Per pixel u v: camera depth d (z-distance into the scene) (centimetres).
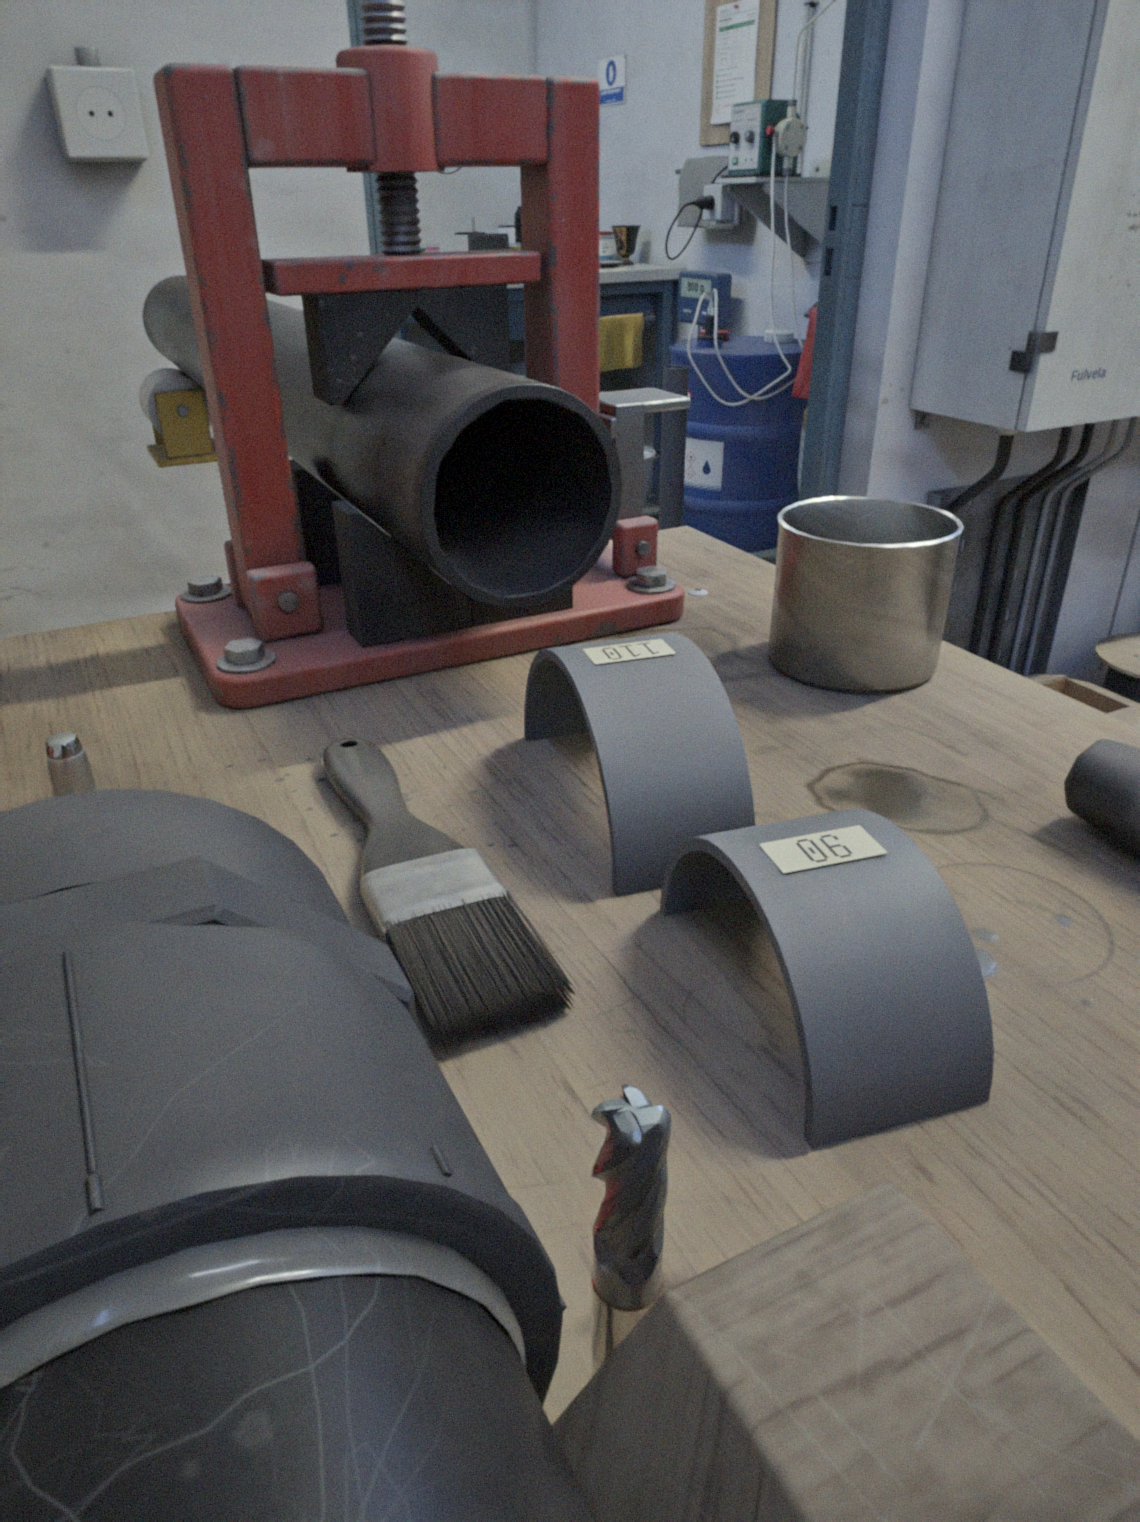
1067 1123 25.2
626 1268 16.1
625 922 32.5
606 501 43.8
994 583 214.1
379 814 36.3
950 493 197.7
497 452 53.1
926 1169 24.1
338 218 130.5
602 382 415.0
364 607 47.7
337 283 45.5
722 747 34.1
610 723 33.8
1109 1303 21.1
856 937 25.1
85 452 128.8
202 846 13.3
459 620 50.2
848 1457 9.4
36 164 114.6
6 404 122.9
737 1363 10.2
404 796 39.5
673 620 55.1
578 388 52.6
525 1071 27.0
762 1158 24.4
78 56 110.4
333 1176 8.5
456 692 47.8
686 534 69.6
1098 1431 9.5
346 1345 7.9
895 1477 9.2
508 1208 9.9
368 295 46.4
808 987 24.4
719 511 284.2
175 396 95.4
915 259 172.1
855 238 174.4
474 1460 7.6
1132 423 194.1
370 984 12.3
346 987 11.6
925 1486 9.2
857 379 184.6
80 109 110.7
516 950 29.5
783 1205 23.3
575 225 49.0
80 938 10.8
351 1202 8.7
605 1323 16.8
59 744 30.9
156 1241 7.9
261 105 41.3
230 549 52.0
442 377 42.8
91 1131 8.4
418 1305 8.7
